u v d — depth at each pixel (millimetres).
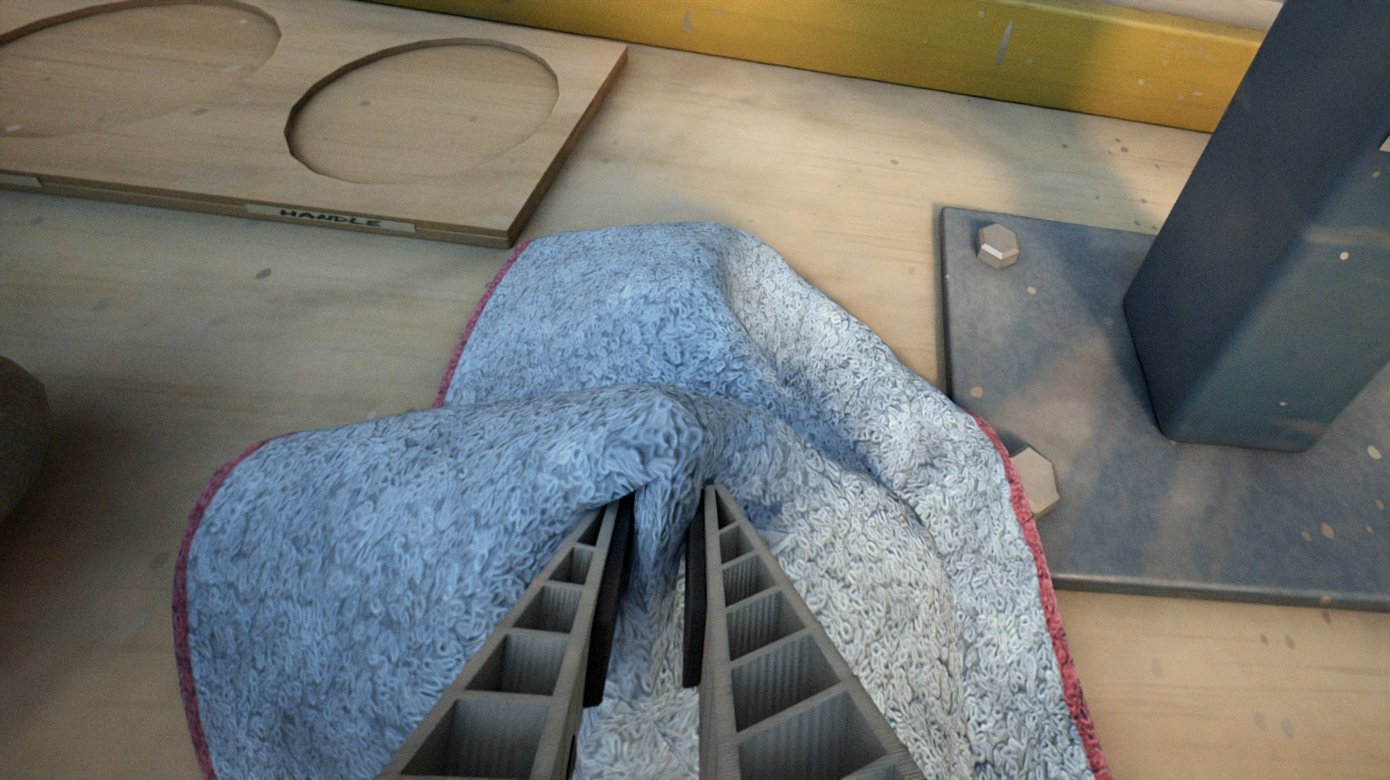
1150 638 171
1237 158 191
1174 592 176
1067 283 250
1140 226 294
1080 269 257
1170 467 200
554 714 58
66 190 208
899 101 334
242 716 105
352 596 100
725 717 58
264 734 103
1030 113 348
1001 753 141
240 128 232
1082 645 167
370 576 100
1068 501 187
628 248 191
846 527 123
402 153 242
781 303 206
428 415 122
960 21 325
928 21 325
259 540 109
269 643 104
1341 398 194
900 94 339
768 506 117
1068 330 233
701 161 275
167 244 204
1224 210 193
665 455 94
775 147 290
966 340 222
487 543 94
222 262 203
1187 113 356
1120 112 355
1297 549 188
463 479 103
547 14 319
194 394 173
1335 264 165
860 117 318
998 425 200
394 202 220
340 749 97
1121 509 188
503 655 69
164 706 130
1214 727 159
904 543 130
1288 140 171
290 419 173
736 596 83
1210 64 340
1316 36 168
